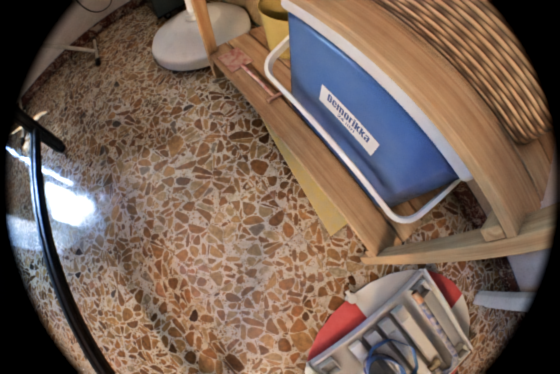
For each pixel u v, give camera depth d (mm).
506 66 129
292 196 700
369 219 557
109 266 626
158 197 695
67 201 683
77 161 731
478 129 174
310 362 544
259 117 773
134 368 523
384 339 559
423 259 337
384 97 312
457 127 173
